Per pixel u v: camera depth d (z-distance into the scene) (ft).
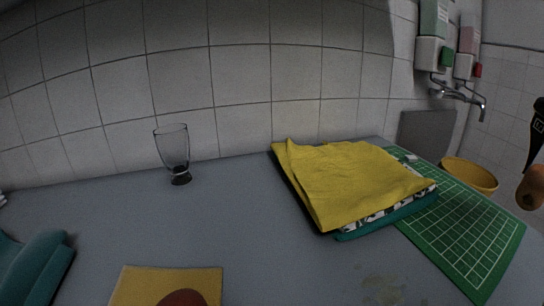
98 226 0.931
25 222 0.824
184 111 1.501
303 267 0.771
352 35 1.609
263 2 1.301
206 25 1.270
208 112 1.565
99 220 0.978
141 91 1.327
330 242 0.886
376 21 1.601
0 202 0.889
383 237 0.871
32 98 0.981
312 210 0.993
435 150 2.760
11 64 0.780
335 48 1.625
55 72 0.998
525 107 1.707
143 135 1.470
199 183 1.387
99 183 1.363
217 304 0.614
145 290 0.625
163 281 0.675
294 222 1.027
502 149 2.256
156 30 1.173
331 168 1.386
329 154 1.588
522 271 0.437
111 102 1.275
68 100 1.129
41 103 1.033
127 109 1.343
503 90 2.055
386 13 1.585
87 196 1.190
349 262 0.769
